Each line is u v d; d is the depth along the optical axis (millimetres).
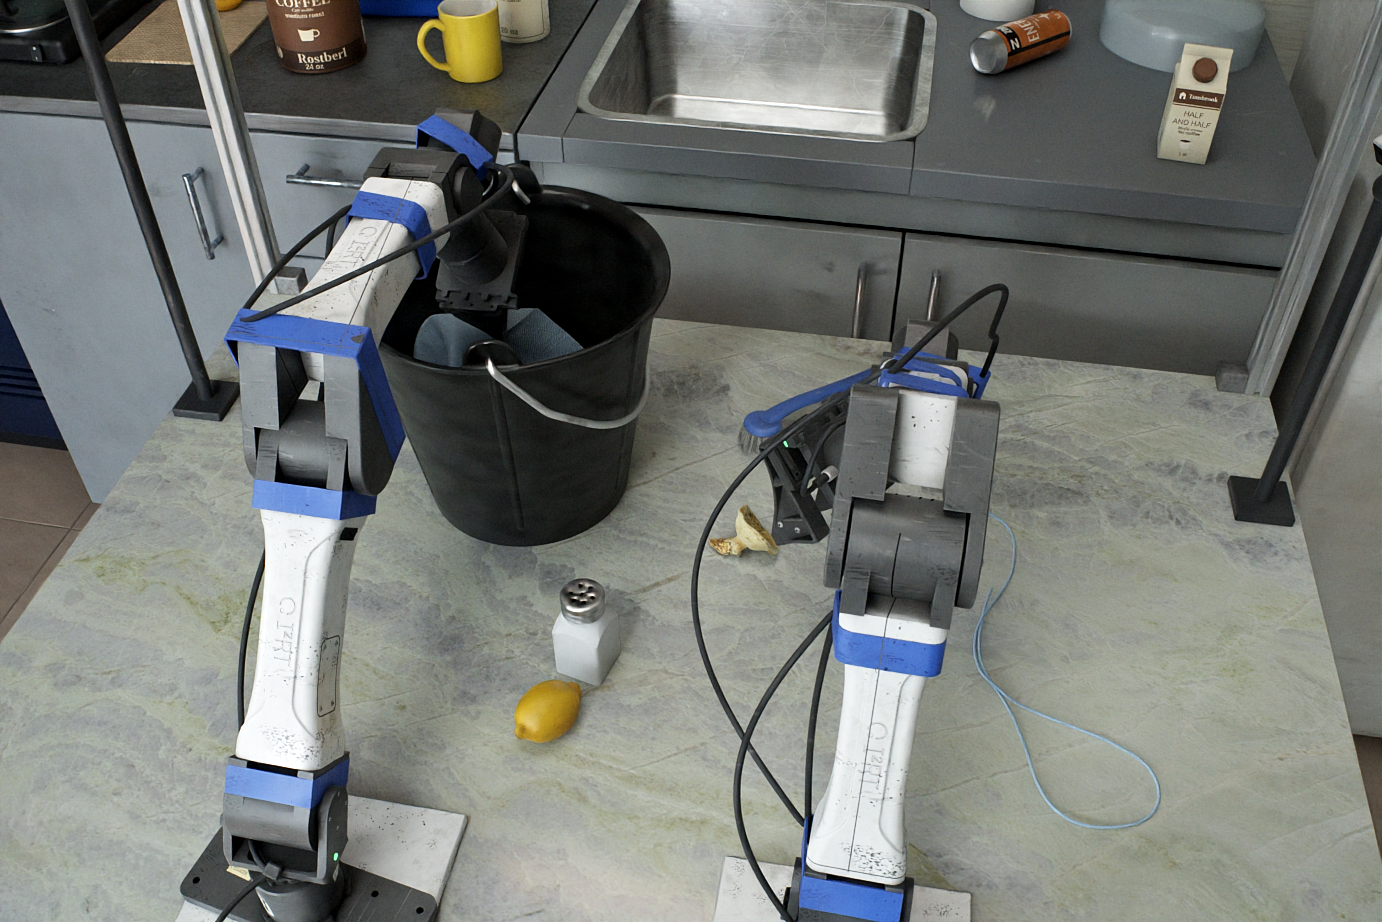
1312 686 1131
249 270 1815
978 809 1042
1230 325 1595
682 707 1121
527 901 983
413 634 1184
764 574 1238
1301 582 1225
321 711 890
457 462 1175
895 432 776
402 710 1119
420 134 1068
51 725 1106
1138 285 1582
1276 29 1907
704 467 1353
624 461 1270
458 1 1673
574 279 1310
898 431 775
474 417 1112
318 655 879
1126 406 1425
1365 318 1470
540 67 1720
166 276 1308
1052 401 1432
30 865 1004
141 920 969
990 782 1061
